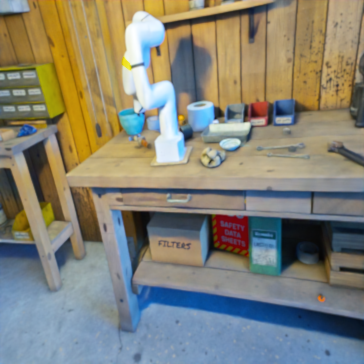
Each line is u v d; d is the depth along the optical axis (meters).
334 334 1.626
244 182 1.178
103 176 1.366
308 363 1.517
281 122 1.580
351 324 1.664
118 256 1.593
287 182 1.129
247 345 1.622
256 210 1.252
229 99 1.824
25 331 1.923
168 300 1.938
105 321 1.880
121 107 2.021
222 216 1.725
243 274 1.623
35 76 1.960
